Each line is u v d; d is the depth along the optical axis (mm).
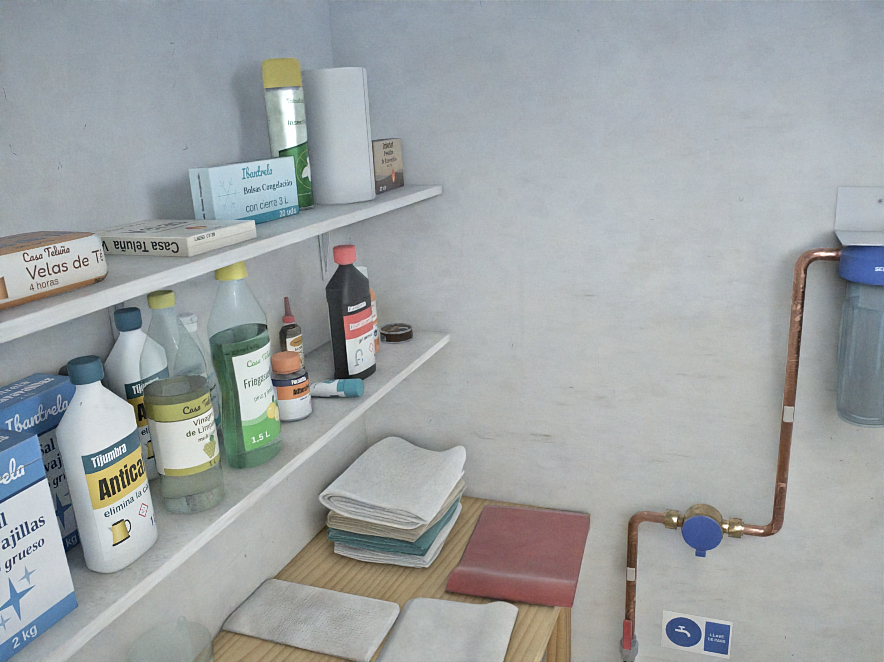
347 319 1319
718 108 1330
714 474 1529
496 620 1283
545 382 1607
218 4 1220
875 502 1425
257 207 1116
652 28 1331
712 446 1513
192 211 1196
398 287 1671
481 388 1668
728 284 1411
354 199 1309
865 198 1280
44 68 920
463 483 1629
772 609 1566
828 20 1228
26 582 702
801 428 1438
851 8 1210
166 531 898
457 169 1542
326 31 1540
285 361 1181
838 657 1543
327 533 1528
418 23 1483
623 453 1589
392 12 1496
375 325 1502
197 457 918
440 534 1548
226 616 1338
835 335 1367
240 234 962
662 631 1677
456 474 1535
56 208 953
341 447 1707
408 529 1451
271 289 1415
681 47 1323
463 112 1503
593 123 1417
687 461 1542
